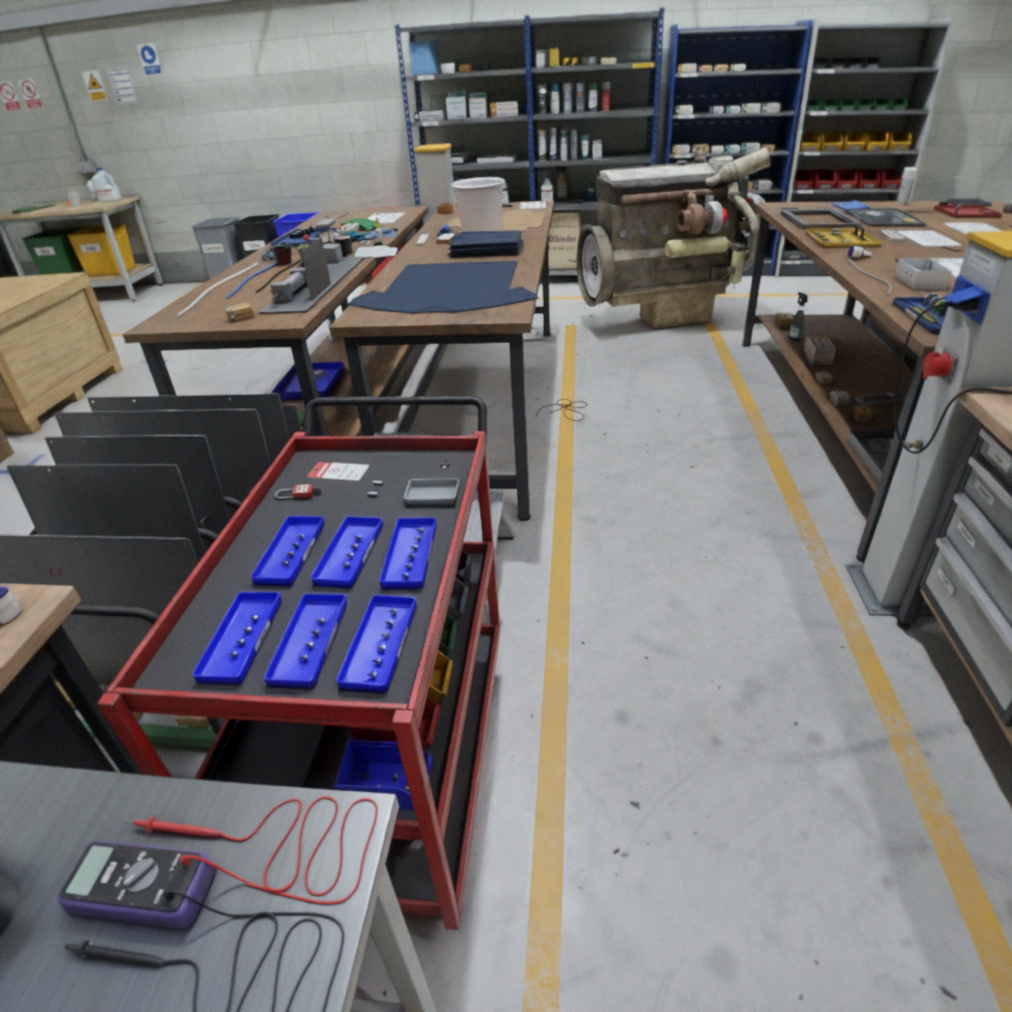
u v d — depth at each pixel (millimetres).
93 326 4362
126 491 1843
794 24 4877
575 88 5282
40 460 3571
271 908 731
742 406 3648
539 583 2516
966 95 5014
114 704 1016
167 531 1901
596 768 1851
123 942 704
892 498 2218
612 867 1618
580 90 4914
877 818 1675
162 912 700
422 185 4292
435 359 3896
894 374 3376
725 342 4446
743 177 4191
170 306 2746
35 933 713
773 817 1699
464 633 1629
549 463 3245
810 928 1470
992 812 1662
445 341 2421
